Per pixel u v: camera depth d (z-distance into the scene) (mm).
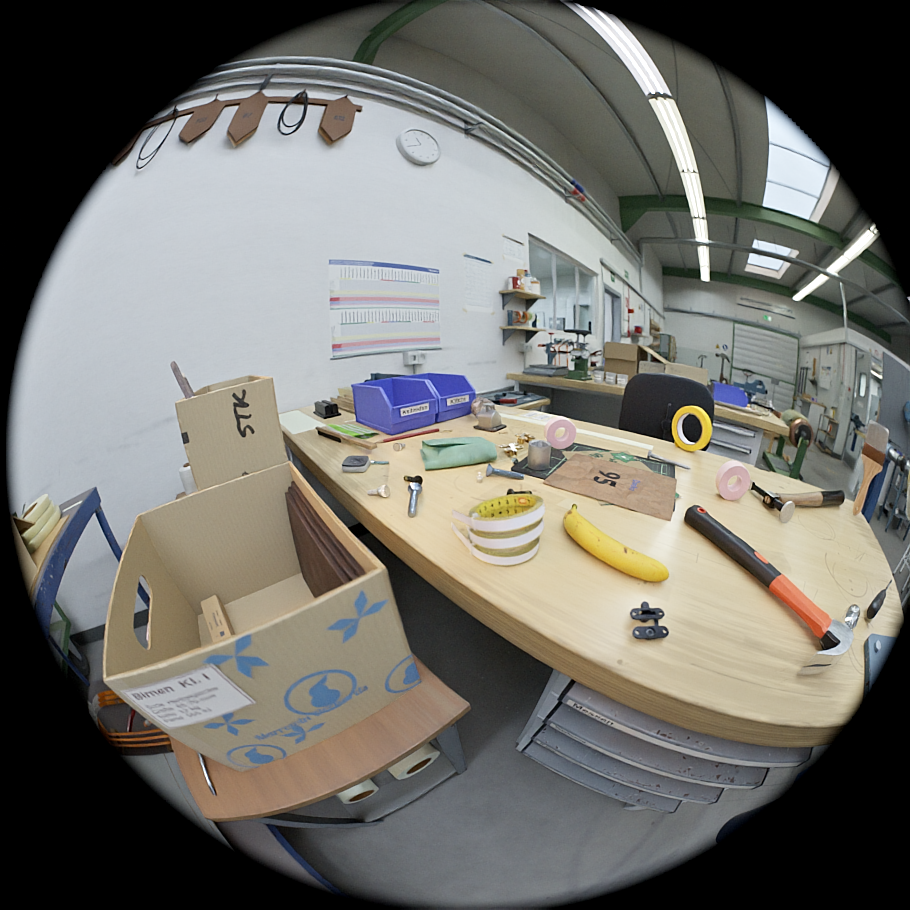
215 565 304
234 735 97
